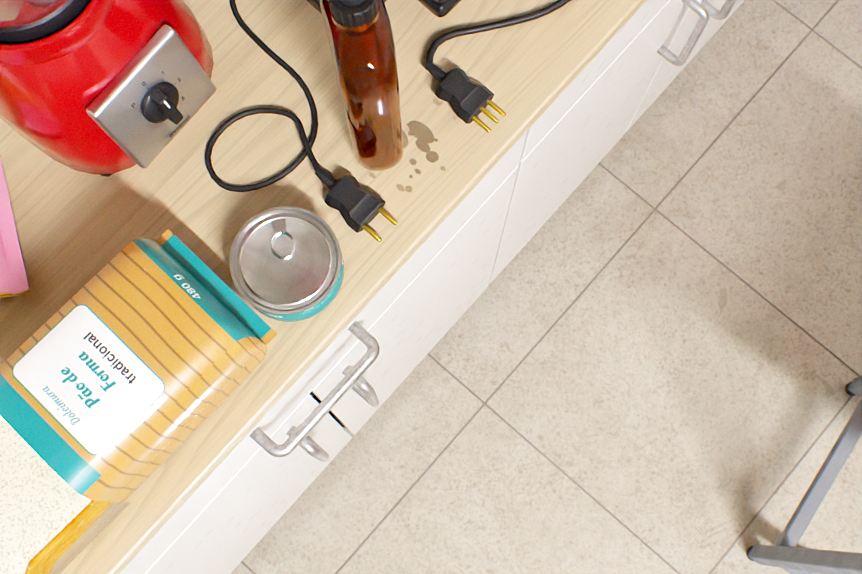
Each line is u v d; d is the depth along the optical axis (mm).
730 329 1719
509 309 1722
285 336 817
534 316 1720
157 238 833
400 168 847
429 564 1634
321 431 1234
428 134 853
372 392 1061
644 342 1713
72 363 699
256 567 1631
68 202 838
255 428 896
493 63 867
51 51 710
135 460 710
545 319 1719
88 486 689
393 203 841
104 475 694
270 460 1080
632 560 1639
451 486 1660
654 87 1527
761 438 1681
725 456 1675
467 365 1702
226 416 803
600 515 1653
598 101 1176
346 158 849
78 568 778
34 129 781
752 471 1670
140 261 715
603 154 1604
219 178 840
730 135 1791
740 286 1734
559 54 870
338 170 846
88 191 840
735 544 1646
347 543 1640
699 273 1738
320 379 984
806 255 1747
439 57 868
